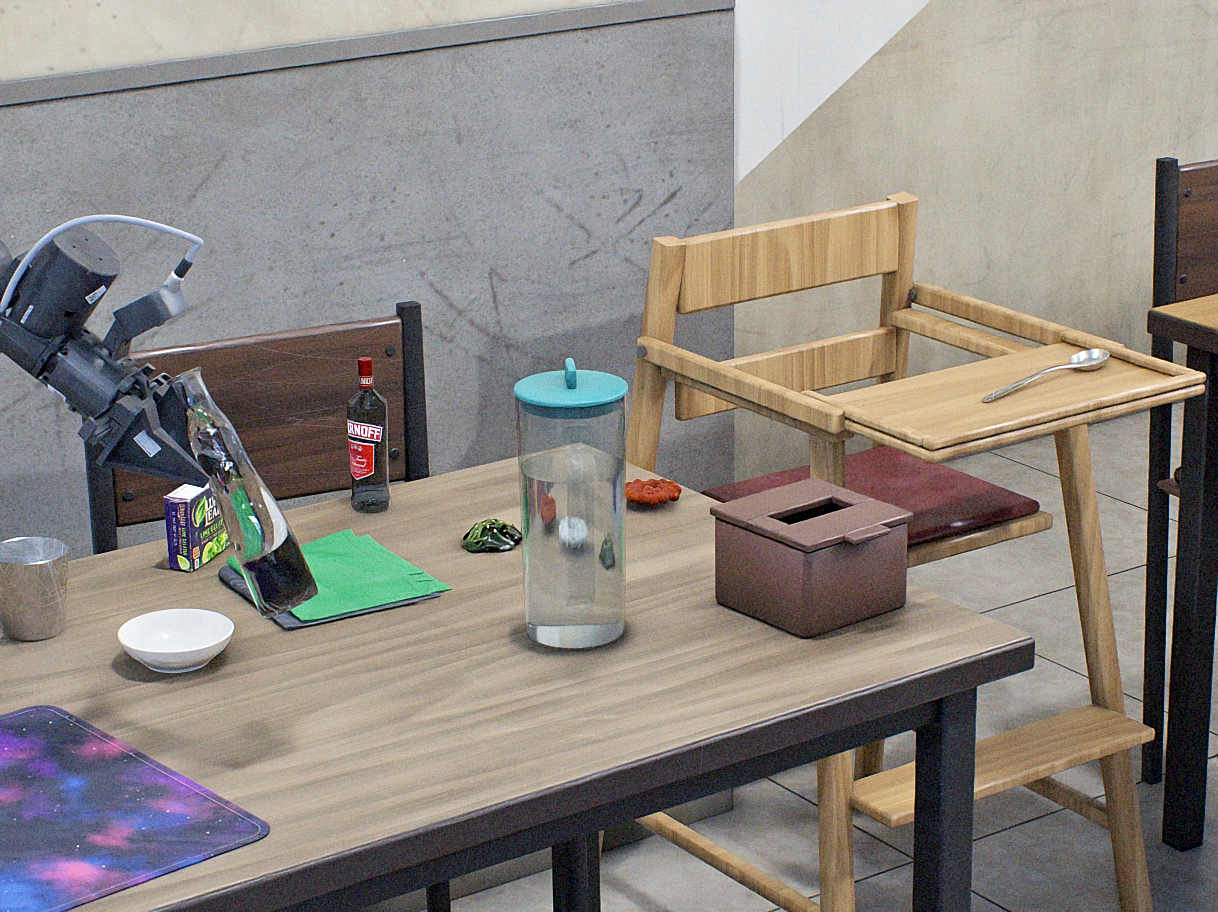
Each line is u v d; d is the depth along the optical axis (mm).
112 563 2729
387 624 2571
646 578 2672
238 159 3177
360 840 2156
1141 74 5278
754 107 3632
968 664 2483
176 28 3096
